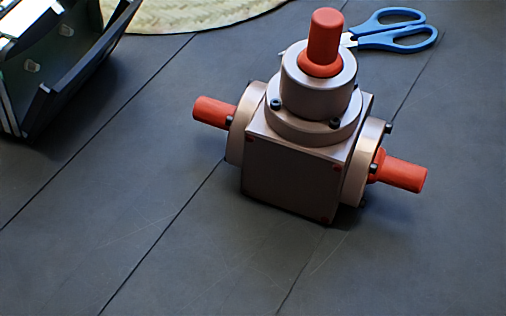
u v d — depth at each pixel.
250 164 0.426
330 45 0.364
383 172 0.421
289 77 0.377
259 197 0.449
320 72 0.374
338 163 0.392
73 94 0.488
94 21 0.522
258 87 0.431
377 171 0.419
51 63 0.494
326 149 0.397
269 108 0.398
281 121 0.392
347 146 0.399
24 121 0.460
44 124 0.463
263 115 0.413
